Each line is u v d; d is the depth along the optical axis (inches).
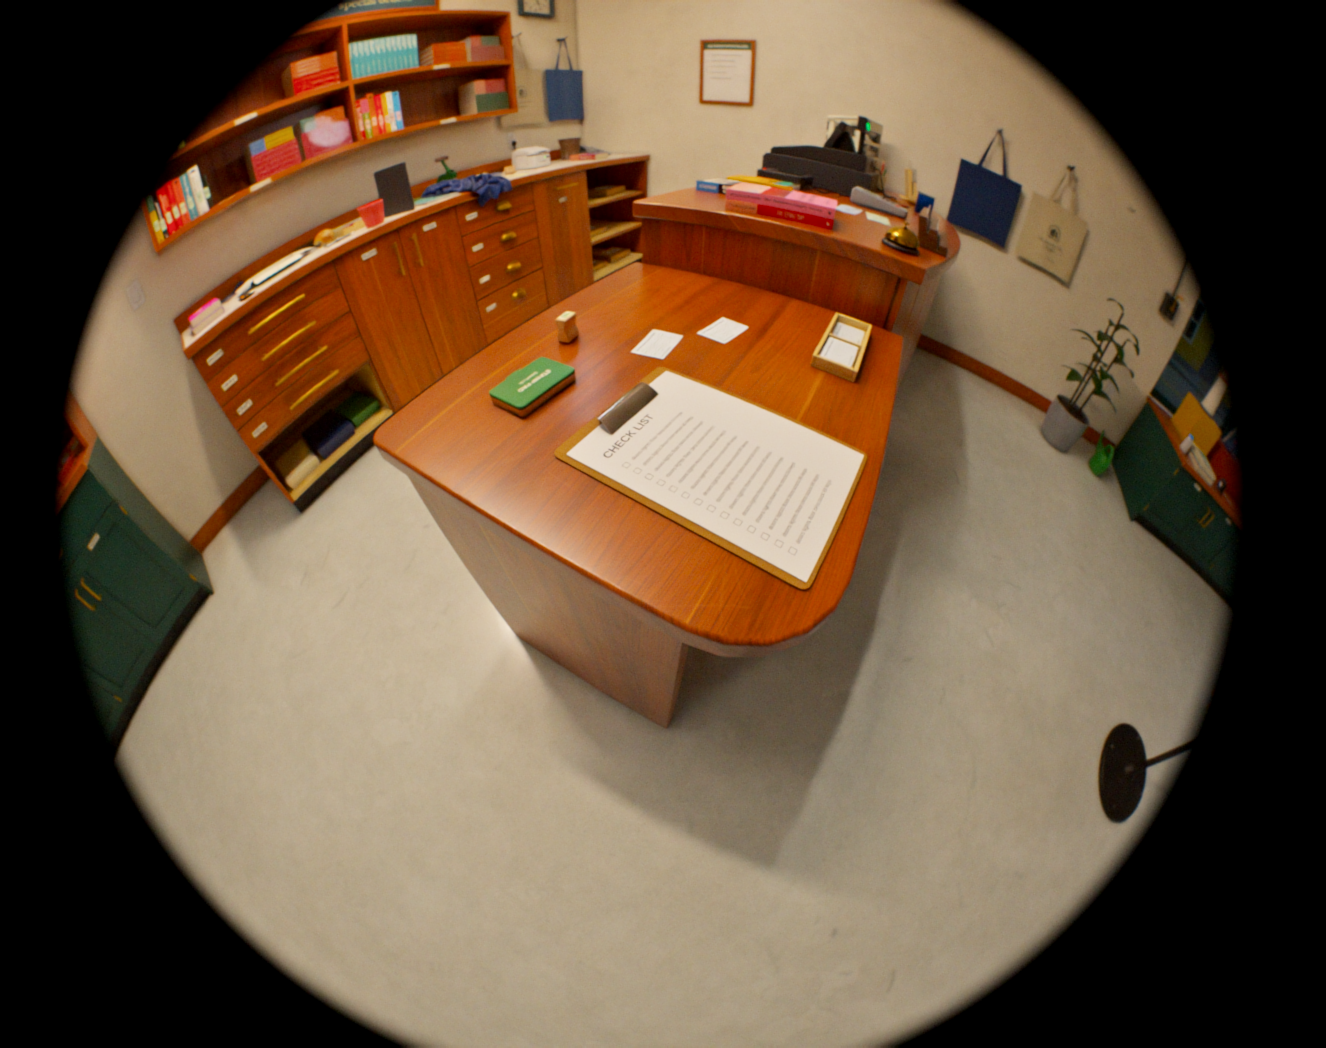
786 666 41.56
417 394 66.69
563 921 25.06
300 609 44.43
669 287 31.54
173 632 37.00
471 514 17.98
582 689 40.45
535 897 26.52
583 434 19.76
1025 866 21.54
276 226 40.67
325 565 49.11
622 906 26.38
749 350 24.95
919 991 15.07
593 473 18.15
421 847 28.39
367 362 55.20
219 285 36.27
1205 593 35.83
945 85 37.94
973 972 14.30
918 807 30.05
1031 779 28.51
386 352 57.05
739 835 30.74
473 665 41.67
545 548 15.94
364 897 23.15
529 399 20.72
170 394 35.64
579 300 30.13
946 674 39.09
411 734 36.11
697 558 15.57
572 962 22.10
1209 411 29.64
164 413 35.55
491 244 64.41
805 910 24.95
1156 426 44.94
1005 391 77.73
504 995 18.54
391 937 20.71
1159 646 33.33
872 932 21.94
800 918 24.45
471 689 39.93
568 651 33.15
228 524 53.67
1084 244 42.12
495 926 23.95
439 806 31.55
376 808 30.23
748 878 27.84
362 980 15.58
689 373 23.17
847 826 30.12
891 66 41.10
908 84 42.53
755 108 64.06
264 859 22.04
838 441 19.46
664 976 21.27
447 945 21.58
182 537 43.59
